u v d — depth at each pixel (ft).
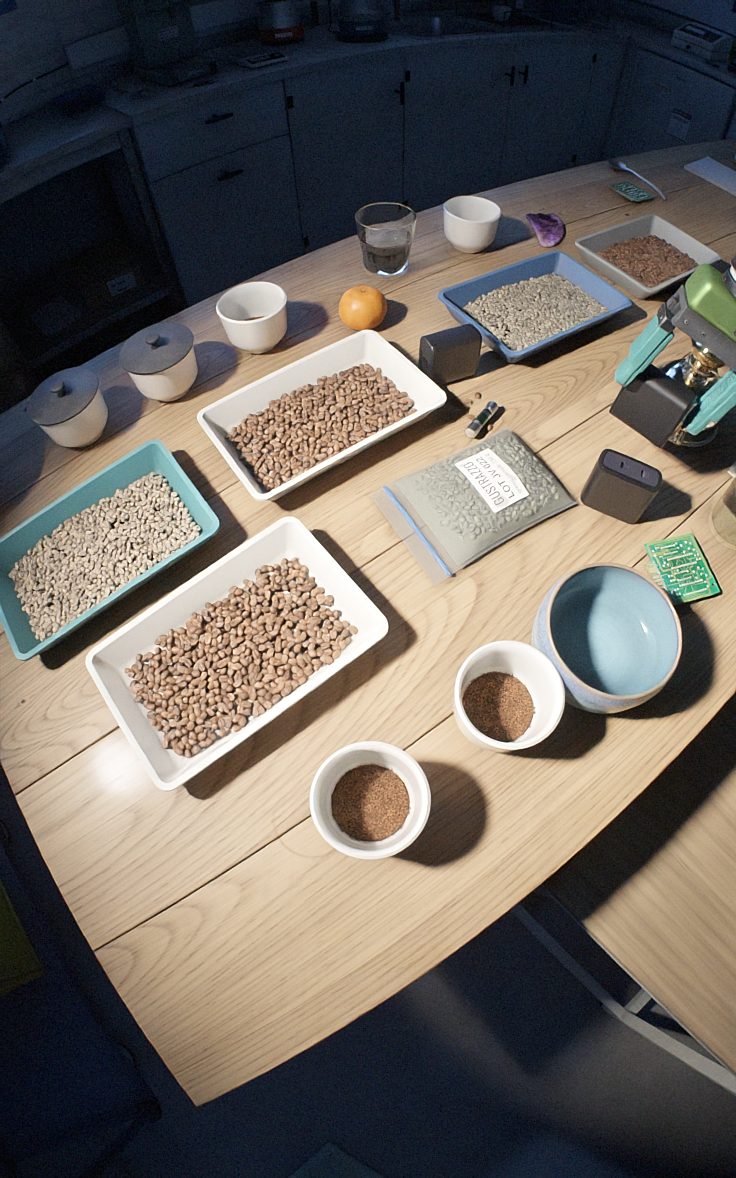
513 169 7.194
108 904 1.342
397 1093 3.231
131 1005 1.218
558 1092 3.125
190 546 1.675
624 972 3.509
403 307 2.275
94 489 1.834
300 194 5.828
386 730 1.527
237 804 1.457
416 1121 3.114
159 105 4.033
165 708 1.555
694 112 5.845
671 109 6.110
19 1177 2.757
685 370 1.766
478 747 1.492
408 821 1.356
